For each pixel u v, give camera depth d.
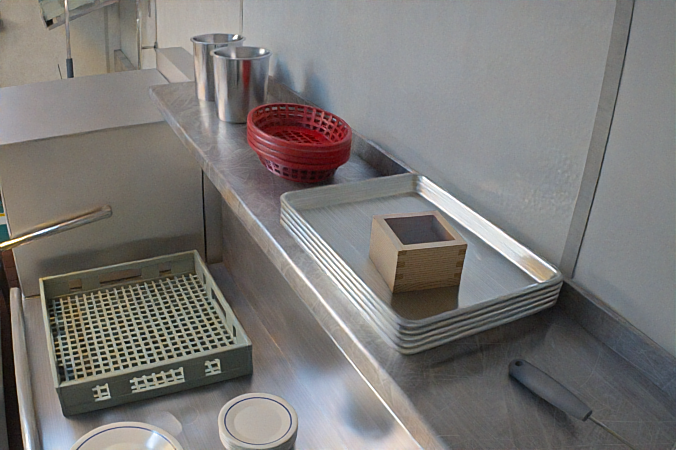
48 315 1.647
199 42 1.337
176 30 2.330
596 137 0.653
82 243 1.768
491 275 0.732
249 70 1.220
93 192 1.713
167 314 1.714
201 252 1.977
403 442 1.092
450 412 0.571
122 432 1.261
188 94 1.459
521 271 0.743
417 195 0.923
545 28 0.690
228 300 1.833
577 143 0.683
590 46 0.634
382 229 0.705
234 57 1.312
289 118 1.145
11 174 1.571
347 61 1.148
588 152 0.668
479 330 0.655
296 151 0.960
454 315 0.621
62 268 1.772
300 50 1.327
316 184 1.023
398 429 1.102
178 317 1.708
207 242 1.982
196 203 1.887
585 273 0.706
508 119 0.785
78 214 1.721
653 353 0.603
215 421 1.391
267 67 1.255
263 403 1.391
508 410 0.574
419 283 0.692
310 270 0.788
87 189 1.701
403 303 0.672
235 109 1.258
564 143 0.703
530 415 0.568
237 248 1.836
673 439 0.529
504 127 0.796
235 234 1.830
